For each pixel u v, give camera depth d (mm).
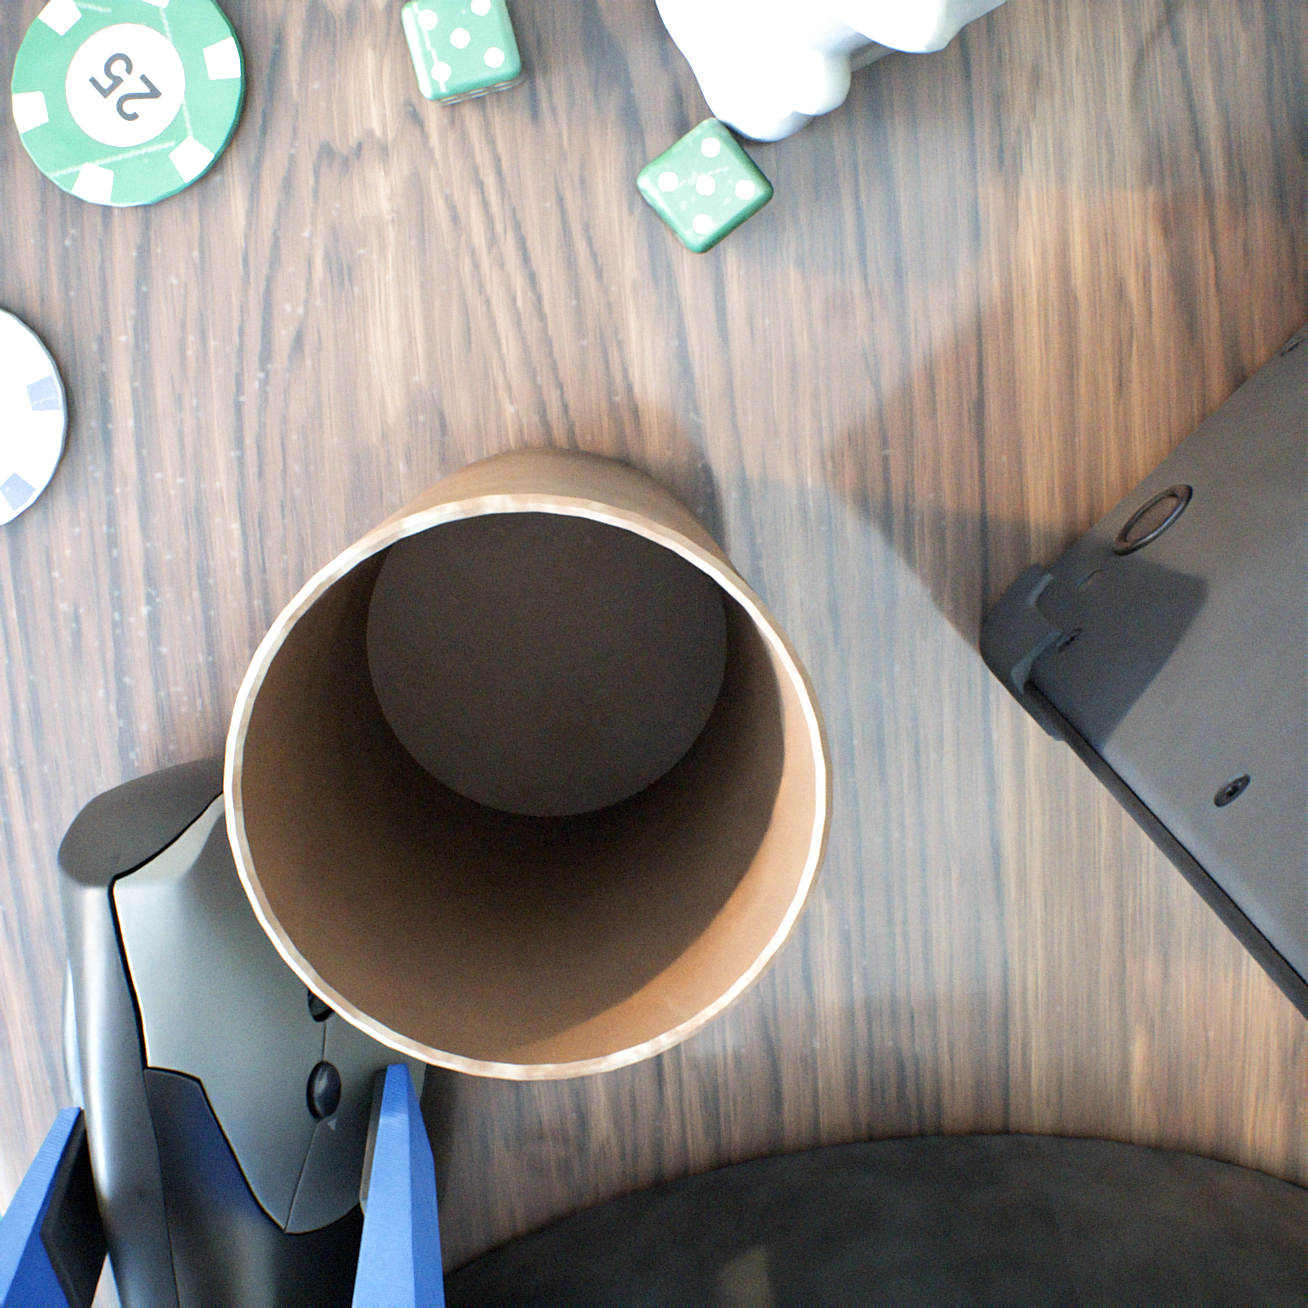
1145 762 218
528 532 295
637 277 292
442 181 287
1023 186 290
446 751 303
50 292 289
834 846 315
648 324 293
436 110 284
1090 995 323
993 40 284
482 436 297
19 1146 324
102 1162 254
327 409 295
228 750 215
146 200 283
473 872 278
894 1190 307
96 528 298
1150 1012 324
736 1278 292
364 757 281
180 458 296
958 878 317
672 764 304
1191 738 213
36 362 288
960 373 297
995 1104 328
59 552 299
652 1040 225
